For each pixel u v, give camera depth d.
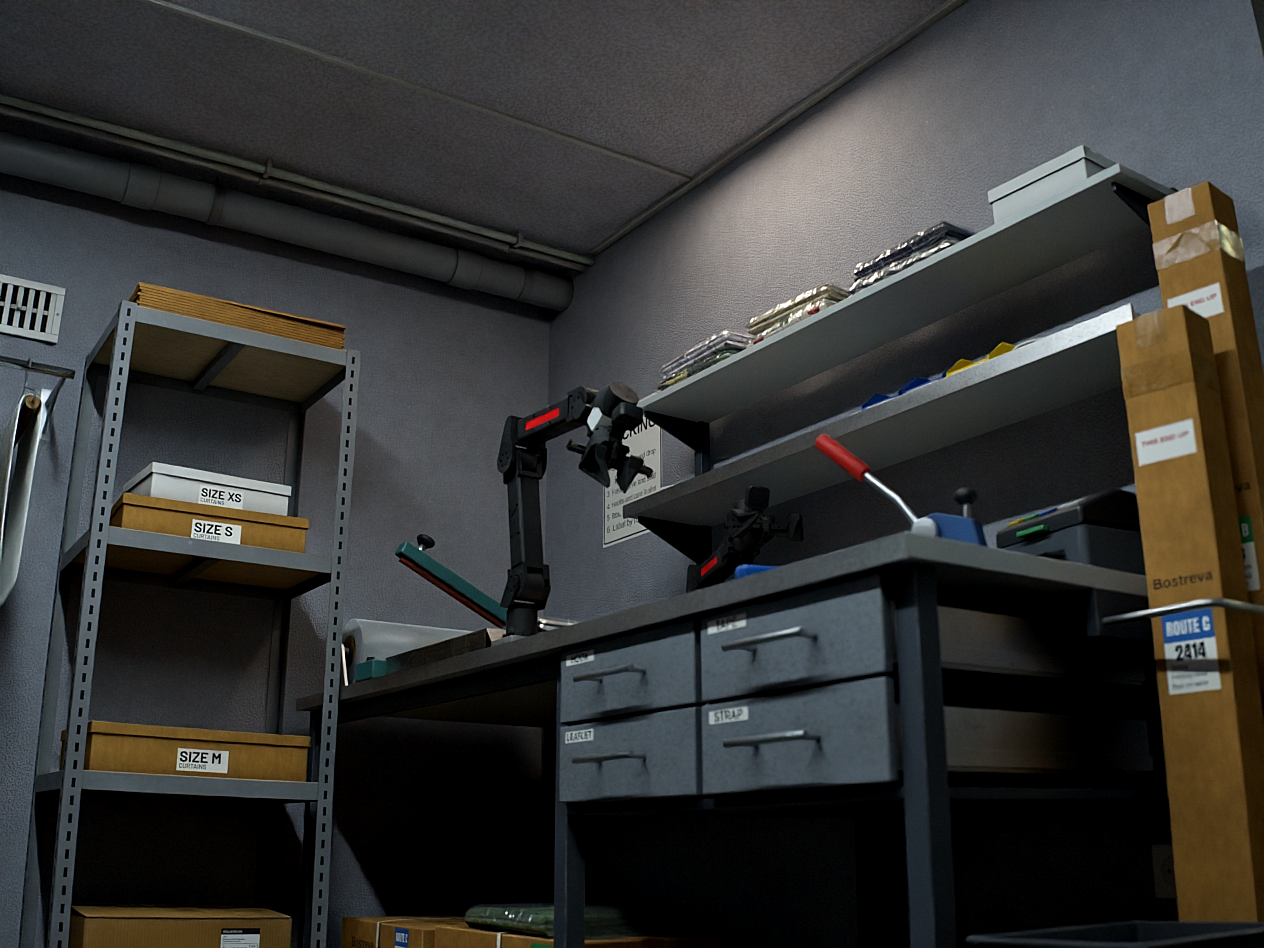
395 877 3.442
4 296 3.235
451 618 3.743
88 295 3.368
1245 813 1.574
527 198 3.701
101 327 3.367
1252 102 2.134
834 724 1.622
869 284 2.604
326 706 3.006
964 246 2.357
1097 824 2.162
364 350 3.805
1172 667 1.694
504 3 2.830
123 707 3.154
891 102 2.953
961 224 2.696
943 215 2.747
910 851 1.498
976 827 2.385
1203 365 1.789
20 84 3.086
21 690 3.024
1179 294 1.945
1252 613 1.757
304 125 3.309
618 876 3.349
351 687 2.980
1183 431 1.750
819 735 1.639
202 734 2.862
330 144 3.402
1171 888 1.973
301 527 3.142
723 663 1.837
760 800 1.744
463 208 3.756
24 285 3.261
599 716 2.089
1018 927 2.259
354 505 3.660
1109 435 2.287
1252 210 2.105
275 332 3.211
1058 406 2.367
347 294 3.820
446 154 3.460
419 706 2.764
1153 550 1.751
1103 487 2.279
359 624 3.283
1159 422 1.783
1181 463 1.744
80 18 2.840
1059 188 2.230
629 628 2.030
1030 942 1.306
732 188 3.451
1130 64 2.375
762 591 1.766
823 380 2.996
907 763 1.528
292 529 3.132
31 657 3.057
